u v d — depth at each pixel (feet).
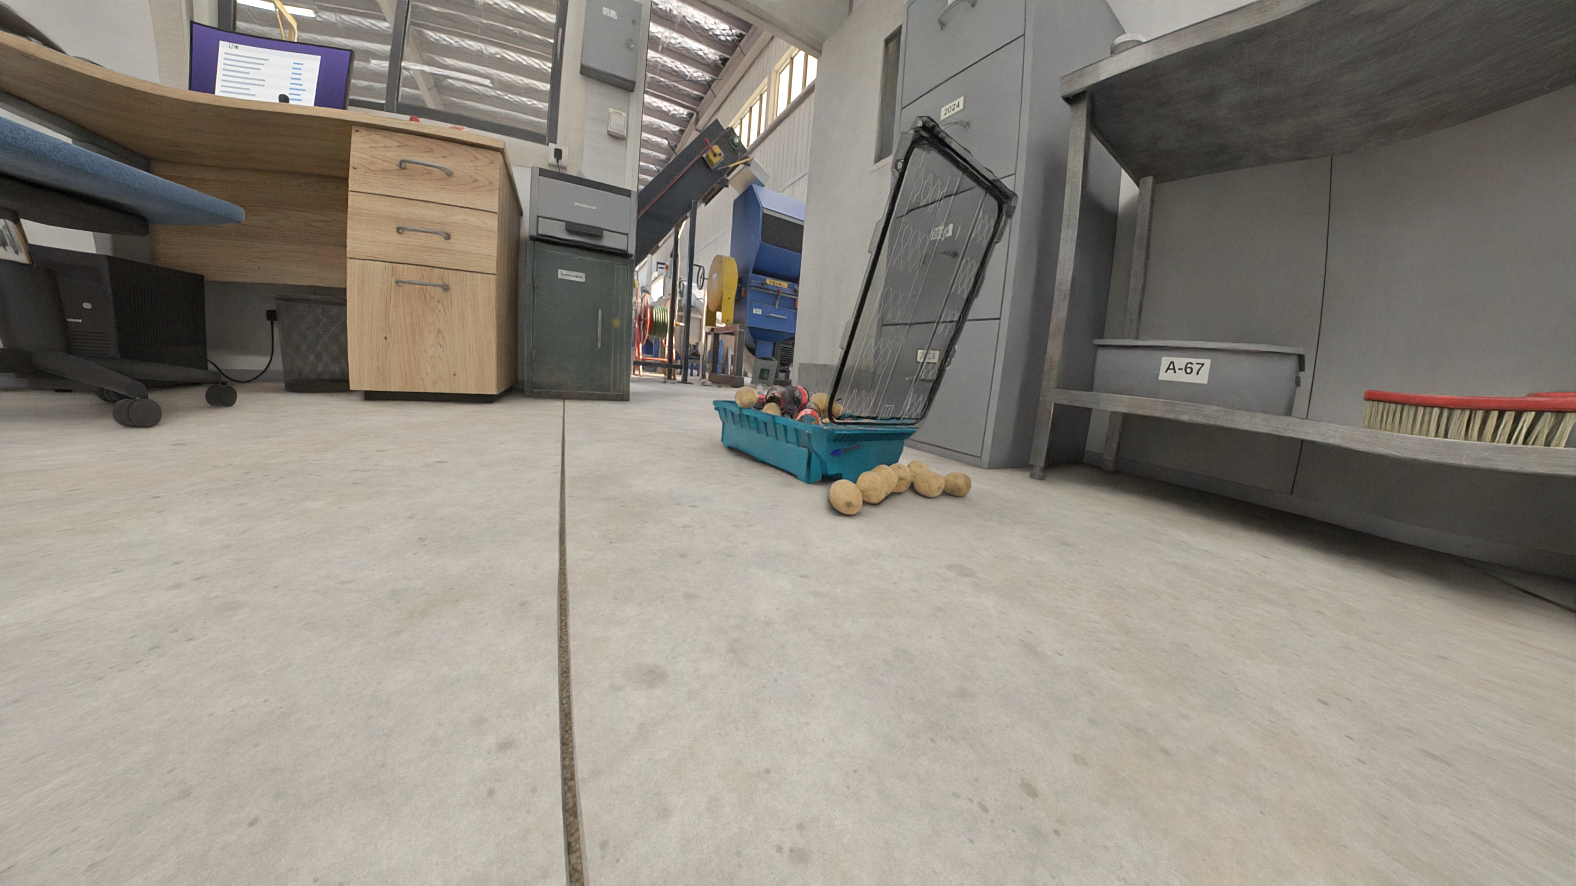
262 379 4.301
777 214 12.370
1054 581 1.276
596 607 0.927
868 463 2.369
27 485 0.957
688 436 3.311
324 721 0.513
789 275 13.670
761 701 0.708
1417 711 0.616
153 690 0.453
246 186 3.556
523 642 0.777
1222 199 2.947
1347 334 2.232
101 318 2.417
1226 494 3.026
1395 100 1.653
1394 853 0.387
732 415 2.848
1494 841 0.414
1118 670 0.836
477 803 0.464
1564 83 1.550
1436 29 1.360
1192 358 2.346
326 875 0.334
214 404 2.496
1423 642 0.861
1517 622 1.022
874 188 6.193
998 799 0.543
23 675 0.439
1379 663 0.774
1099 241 3.595
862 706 0.715
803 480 2.246
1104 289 3.795
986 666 0.843
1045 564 1.409
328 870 0.339
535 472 1.910
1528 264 1.599
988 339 3.133
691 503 1.718
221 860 0.308
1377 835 0.405
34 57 1.953
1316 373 2.438
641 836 0.464
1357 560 1.570
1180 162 2.980
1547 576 1.534
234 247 3.606
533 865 0.410
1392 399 1.367
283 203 3.800
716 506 1.713
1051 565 1.403
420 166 3.333
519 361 5.895
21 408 1.820
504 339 4.479
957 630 0.973
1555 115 1.577
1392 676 0.722
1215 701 0.720
